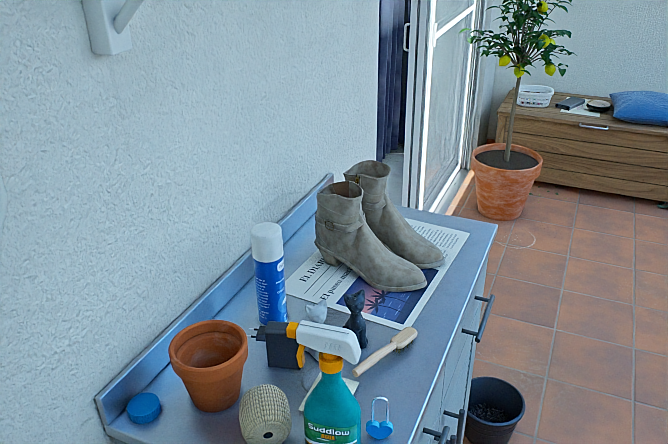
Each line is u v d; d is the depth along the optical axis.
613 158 3.294
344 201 1.177
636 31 3.402
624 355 2.295
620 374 2.207
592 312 2.529
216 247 1.135
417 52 2.663
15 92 0.675
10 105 0.672
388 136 3.932
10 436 0.761
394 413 0.931
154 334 1.005
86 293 0.840
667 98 3.217
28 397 0.777
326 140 1.525
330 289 1.217
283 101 1.272
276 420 0.840
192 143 1.003
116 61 0.809
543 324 2.464
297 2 1.246
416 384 0.985
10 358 0.738
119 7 0.749
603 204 3.377
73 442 0.871
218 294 1.144
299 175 1.416
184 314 1.058
